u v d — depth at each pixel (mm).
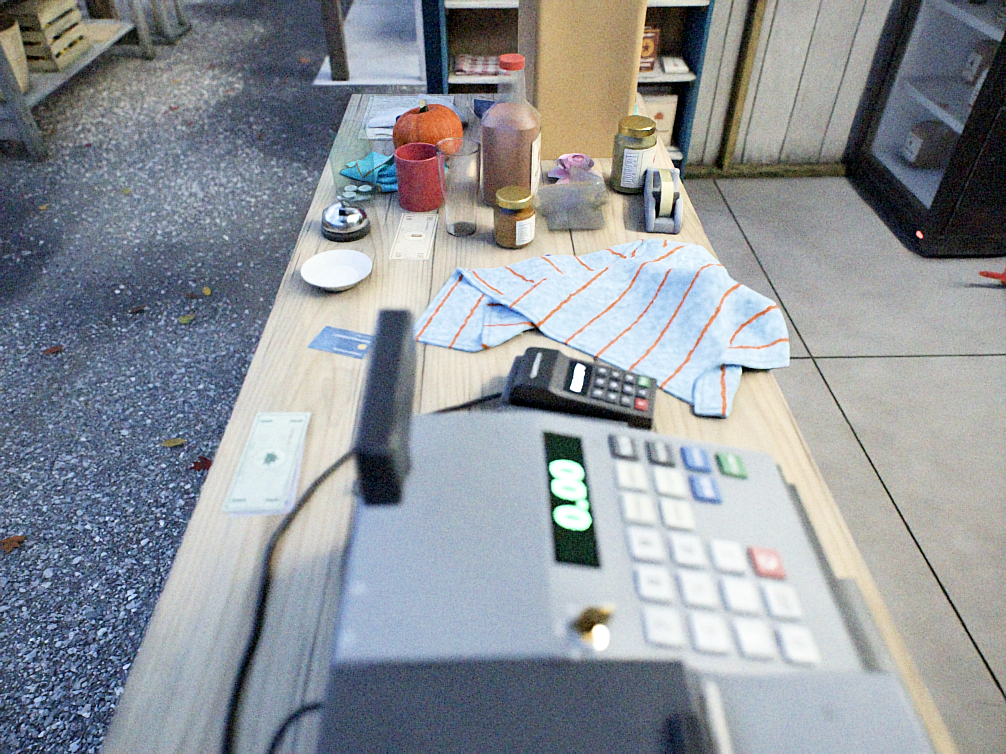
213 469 854
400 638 483
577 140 1498
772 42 3221
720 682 482
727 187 3464
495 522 556
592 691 457
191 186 3475
